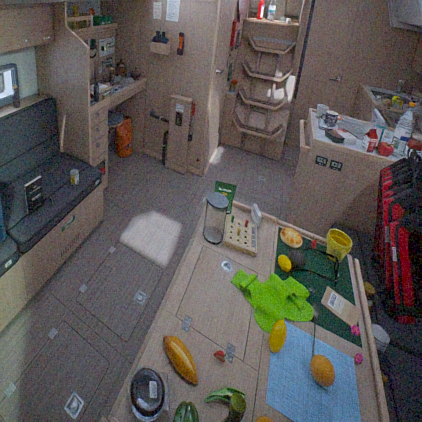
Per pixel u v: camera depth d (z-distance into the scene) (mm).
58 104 2410
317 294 1071
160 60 3029
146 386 768
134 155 3413
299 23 3526
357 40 3060
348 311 1005
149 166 3215
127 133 3307
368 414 738
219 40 2729
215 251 1252
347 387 796
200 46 2742
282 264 1136
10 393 1337
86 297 1814
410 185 1378
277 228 1385
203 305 1027
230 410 535
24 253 1646
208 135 3031
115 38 3292
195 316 990
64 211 1901
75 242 2103
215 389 798
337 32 3152
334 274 1152
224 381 816
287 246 1284
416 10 2241
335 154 1758
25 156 2178
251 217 1446
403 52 2851
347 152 1716
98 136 2519
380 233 1480
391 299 1282
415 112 2403
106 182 2793
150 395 750
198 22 2696
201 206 2648
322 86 3365
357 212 1758
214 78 2804
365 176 1689
